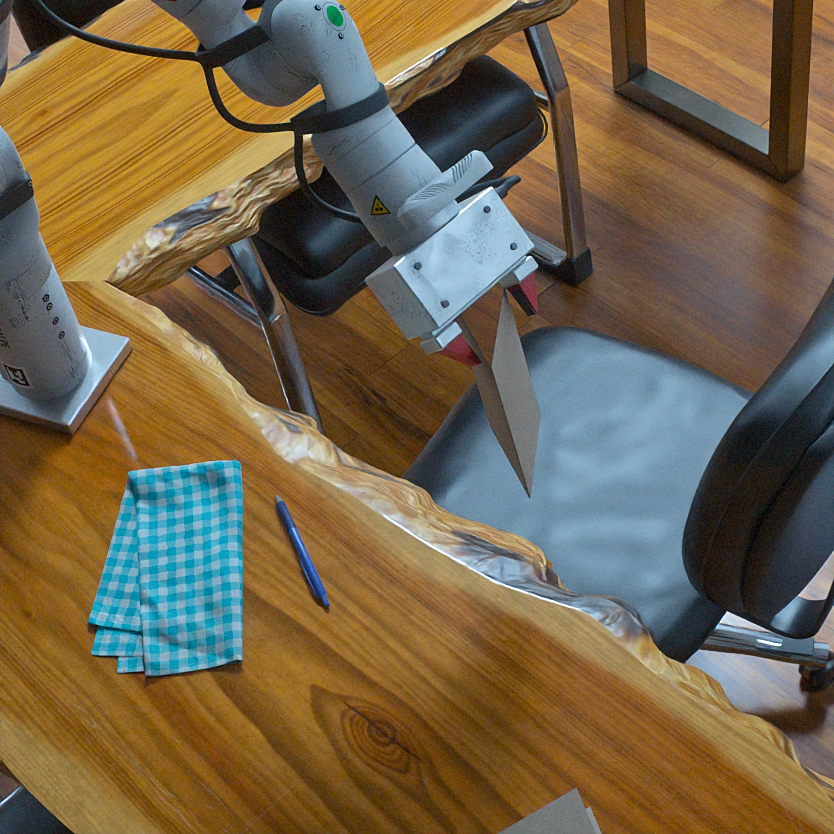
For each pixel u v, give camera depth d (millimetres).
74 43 2022
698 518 1406
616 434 1870
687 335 2560
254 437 1531
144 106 1907
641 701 1287
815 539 1484
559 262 2665
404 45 1915
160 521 1467
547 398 1916
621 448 1856
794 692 2111
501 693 1310
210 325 2723
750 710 2103
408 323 1224
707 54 3034
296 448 1520
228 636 1372
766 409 1307
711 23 3099
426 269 1194
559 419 1893
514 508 1814
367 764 1283
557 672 1316
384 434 2509
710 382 1900
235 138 1839
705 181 2795
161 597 1410
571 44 3109
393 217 1193
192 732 1324
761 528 1369
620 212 2770
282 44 1155
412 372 2588
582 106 2976
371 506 1457
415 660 1342
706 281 2633
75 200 1807
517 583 1383
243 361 2656
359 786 1271
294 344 2188
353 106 1168
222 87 1909
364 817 1252
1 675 1387
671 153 2856
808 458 1292
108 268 1721
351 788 1270
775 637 2046
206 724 1328
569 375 1933
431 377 2575
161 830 1266
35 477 1536
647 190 2799
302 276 2152
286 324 2154
